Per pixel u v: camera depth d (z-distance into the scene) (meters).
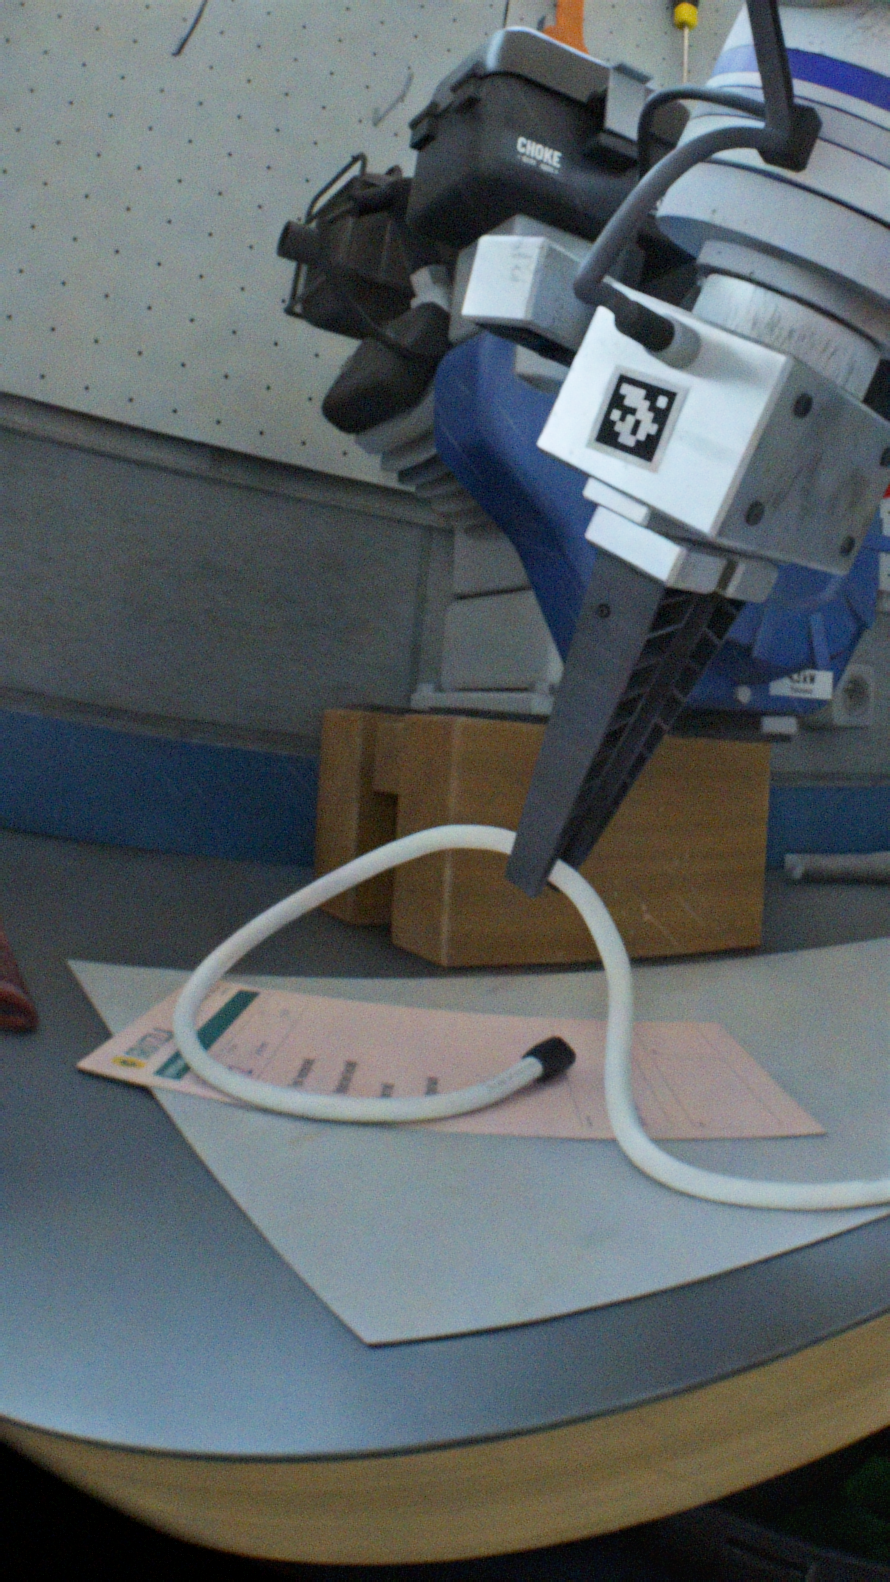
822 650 0.575
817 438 0.285
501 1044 0.342
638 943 0.550
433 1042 0.334
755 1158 0.241
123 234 0.808
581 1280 0.163
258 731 0.824
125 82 0.826
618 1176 0.225
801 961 0.549
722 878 0.594
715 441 0.263
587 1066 0.323
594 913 0.298
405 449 0.629
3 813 0.656
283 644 0.855
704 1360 0.133
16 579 0.722
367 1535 0.080
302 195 0.921
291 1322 0.127
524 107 0.531
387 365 0.572
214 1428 0.083
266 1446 0.083
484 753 0.520
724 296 0.297
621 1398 0.117
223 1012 0.325
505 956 0.500
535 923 0.515
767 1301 0.157
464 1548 0.088
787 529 0.291
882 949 0.587
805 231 0.268
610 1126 0.262
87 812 0.699
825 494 0.302
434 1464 0.095
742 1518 0.464
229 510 0.849
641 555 0.285
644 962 0.540
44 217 0.765
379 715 0.608
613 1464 0.111
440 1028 0.355
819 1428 0.137
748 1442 0.127
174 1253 0.142
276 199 0.904
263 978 0.393
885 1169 0.230
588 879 0.540
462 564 0.681
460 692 0.662
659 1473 0.115
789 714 0.616
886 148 0.264
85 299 0.779
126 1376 0.090
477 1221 0.188
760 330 0.289
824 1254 0.180
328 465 0.892
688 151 0.234
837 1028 0.393
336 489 0.915
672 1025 0.390
